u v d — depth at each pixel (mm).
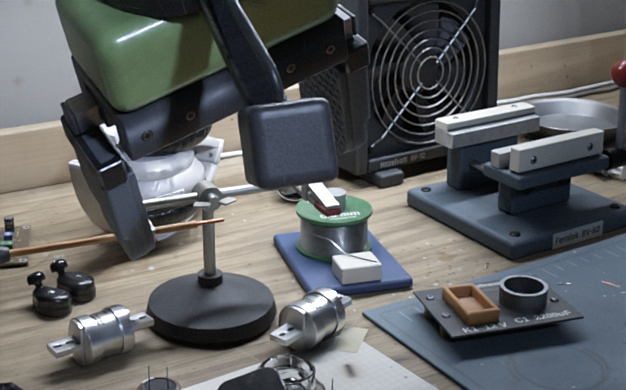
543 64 1050
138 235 386
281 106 273
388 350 563
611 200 719
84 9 349
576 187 750
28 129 855
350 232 665
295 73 370
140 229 385
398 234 724
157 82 344
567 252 664
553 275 632
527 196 705
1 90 867
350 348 567
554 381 510
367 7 784
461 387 517
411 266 670
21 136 853
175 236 748
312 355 563
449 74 834
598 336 550
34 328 617
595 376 510
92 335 557
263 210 788
